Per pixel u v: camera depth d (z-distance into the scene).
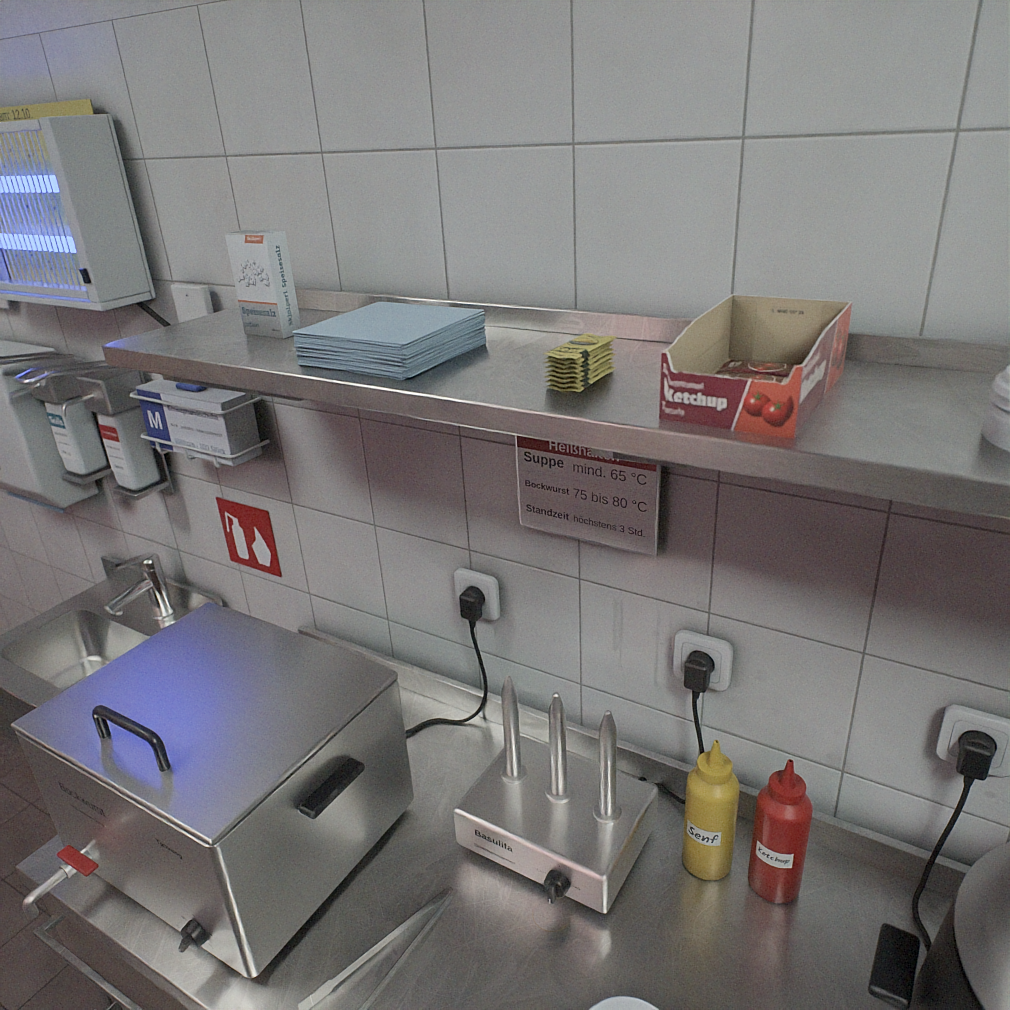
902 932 0.793
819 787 1.138
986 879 0.710
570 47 0.905
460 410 0.825
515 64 0.946
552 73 0.927
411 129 1.054
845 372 0.826
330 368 0.946
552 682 1.337
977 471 0.602
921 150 0.771
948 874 1.048
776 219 0.864
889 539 0.941
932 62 0.740
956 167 0.762
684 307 0.958
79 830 1.107
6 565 2.340
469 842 1.142
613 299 1.001
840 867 1.109
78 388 1.652
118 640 1.831
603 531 1.127
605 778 1.069
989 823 1.022
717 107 0.850
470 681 1.448
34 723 1.077
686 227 0.918
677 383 0.713
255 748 1.010
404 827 1.215
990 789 1.002
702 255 0.921
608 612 1.212
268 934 1.001
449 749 1.357
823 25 0.772
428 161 1.060
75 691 1.134
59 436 1.688
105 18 1.259
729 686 1.149
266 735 1.030
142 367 1.088
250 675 1.144
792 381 0.659
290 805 0.989
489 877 1.127
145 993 1.152
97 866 1.075
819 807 1.152
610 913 1.067
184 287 1.377
